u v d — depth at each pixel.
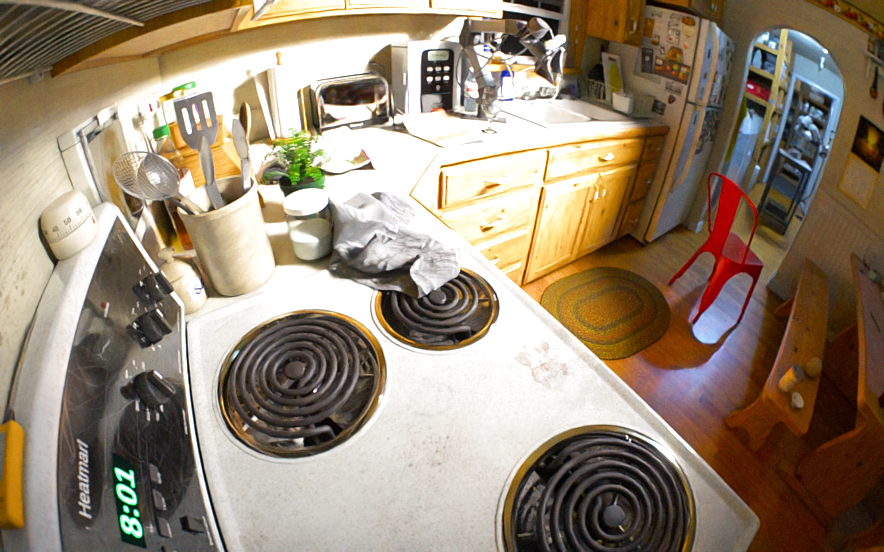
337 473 0.343
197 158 0.645
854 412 0.979
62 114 0.250
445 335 0.532
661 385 1.428
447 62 1.332
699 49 1.379
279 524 0.288
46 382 0.130
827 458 0.671
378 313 0.534
